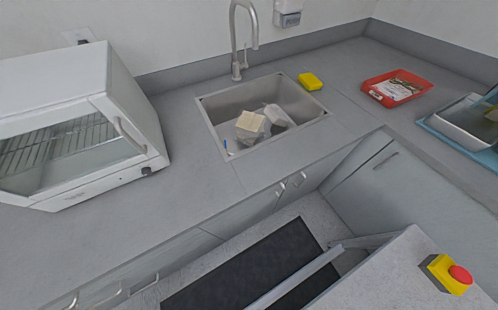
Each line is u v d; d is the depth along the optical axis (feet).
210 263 3.543
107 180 1.419
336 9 2.864
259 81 2.640
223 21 2.174
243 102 2.819
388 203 2.466
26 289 1.124
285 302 3.141
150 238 1.297
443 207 1.844
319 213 4.118
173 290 3.288
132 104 1.318
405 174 2.076
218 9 2.050
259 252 3.633
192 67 2.393
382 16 3.206
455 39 2.524
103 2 1.573
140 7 1.715
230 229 2.658
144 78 2.199
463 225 1.744
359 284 1.510
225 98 2.566
